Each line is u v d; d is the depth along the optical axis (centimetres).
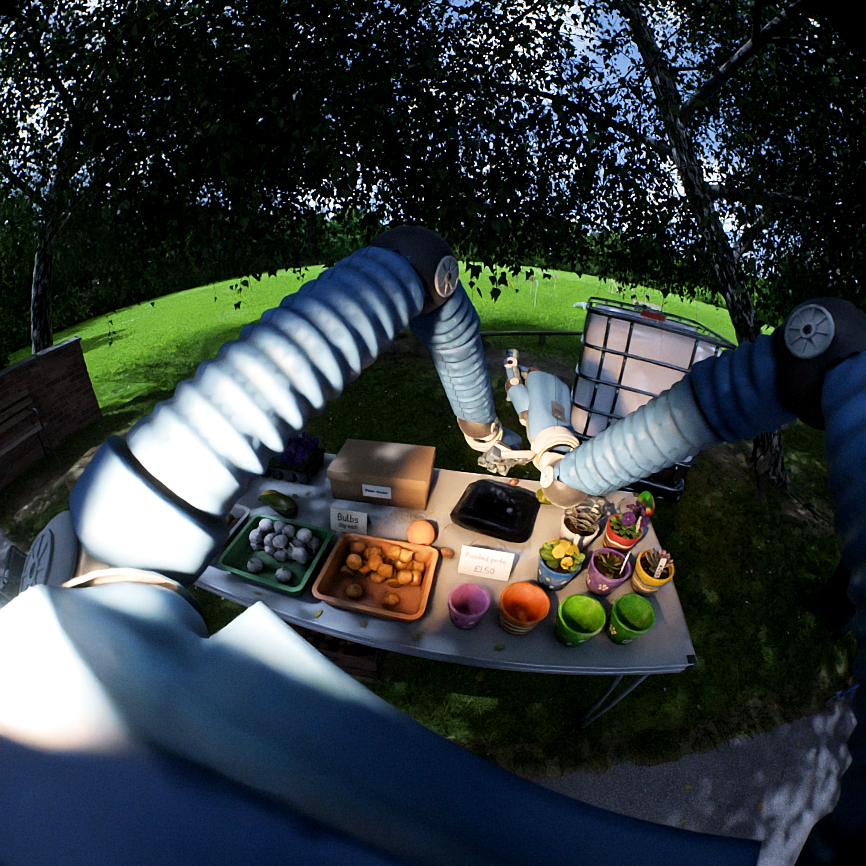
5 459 196.8
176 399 21.5
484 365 54.4
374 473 102.3
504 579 81.7
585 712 99.1
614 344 185.9
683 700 92.3
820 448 271.2
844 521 9.8
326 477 119.5
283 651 16.9
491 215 114.3
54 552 14.6
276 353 23.9
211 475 21.1
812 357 13.0
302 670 16.0
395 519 101.8
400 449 114.0
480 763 11.7
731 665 98.3
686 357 164.7
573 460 45.9
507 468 93.6
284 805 5.6
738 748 63.7
